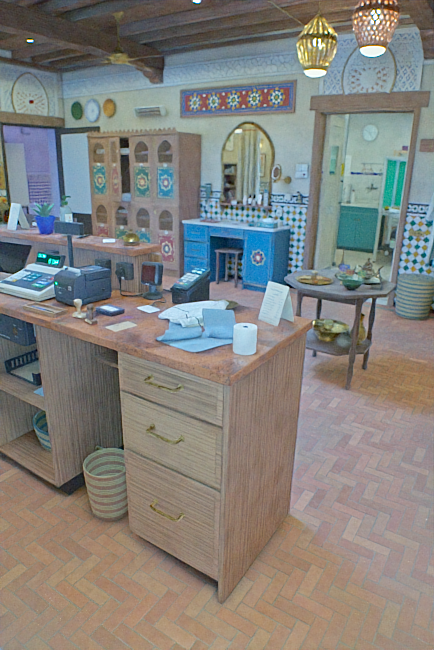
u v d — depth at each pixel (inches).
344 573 65.87
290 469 73.59
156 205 236.58
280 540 71.97
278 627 57.54
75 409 77.89
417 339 162.32
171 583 63.71
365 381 128.50
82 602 60.17
